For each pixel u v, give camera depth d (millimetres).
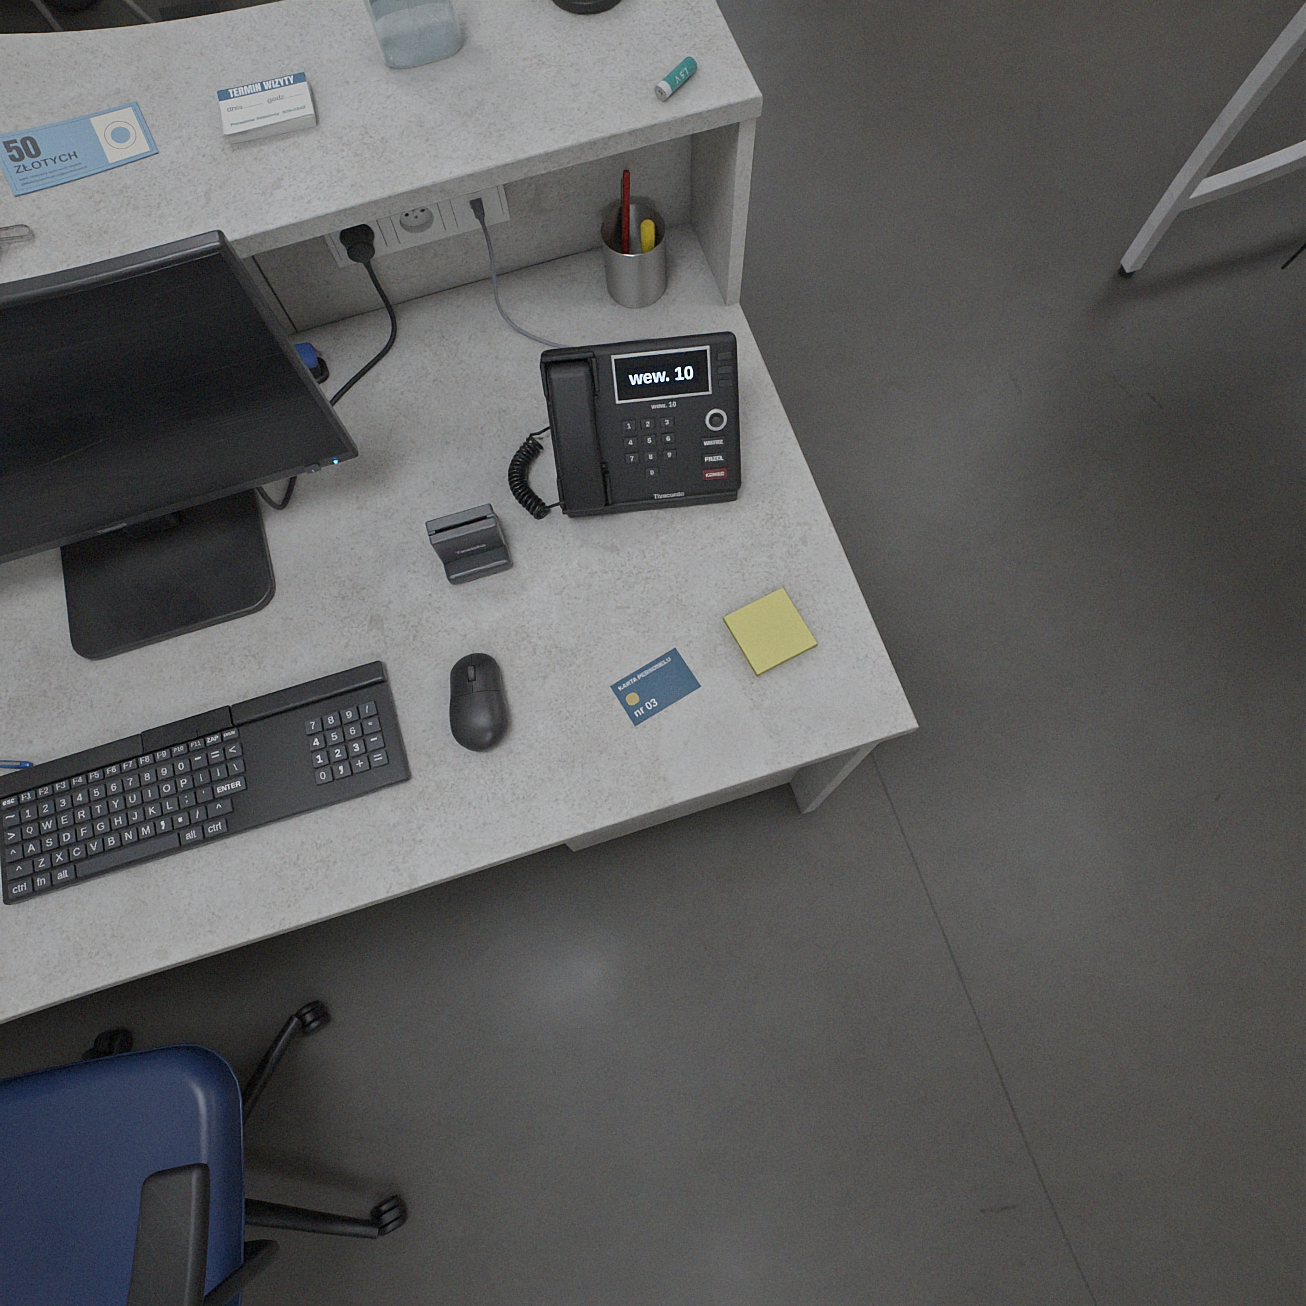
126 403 798
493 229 1116
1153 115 2175
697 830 1686
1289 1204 1476
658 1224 1488
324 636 1038
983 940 1609
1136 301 2015
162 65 900
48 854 952
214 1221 1097
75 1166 1115
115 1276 1080
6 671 1038
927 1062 1550
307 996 1619
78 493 888
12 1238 1098
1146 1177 1486
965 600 1808
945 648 1779
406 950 1638
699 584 1042
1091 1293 1442
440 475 1097
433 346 1156
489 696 970
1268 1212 1473
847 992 1590
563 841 964
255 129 859
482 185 862
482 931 1644
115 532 1074
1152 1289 1444
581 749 986
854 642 1013
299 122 863
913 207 2116
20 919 950
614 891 1657
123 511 937
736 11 2335
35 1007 923
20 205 850
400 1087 1567
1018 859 1650
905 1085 1540
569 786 974
